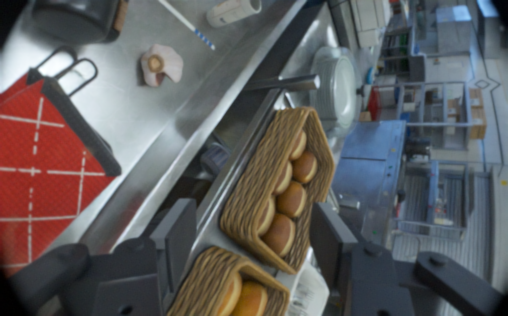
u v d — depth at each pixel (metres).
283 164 0.419
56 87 0.212
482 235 2.397
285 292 0.473
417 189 3.111
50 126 0.212
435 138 3.480
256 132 0.472
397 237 2.576
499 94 3.371
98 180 0.253
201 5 0.399
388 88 4.053
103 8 0.212
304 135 0.541
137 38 0.317
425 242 2.660
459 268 0.061
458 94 3.764
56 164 0.217
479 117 2.870
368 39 1.055
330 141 0.919
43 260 0.057
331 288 0.082
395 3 3.335
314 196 0.603
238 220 0.382
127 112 0.316
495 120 3.164
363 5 0.961
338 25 0.954
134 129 0.326
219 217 0.412
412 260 2.610
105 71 0.288
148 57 0.306
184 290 0.347
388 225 2.323
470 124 2.764
